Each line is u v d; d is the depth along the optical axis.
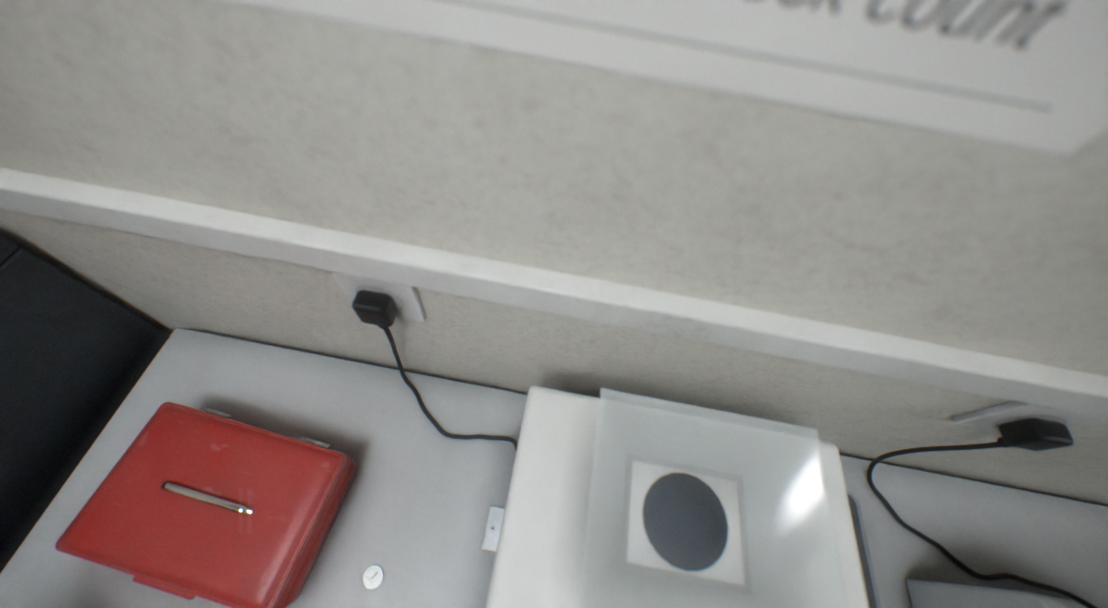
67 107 0.290
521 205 0.297
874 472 0.634
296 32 0.214
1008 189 0.222
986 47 0.169
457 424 0.616
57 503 0.524
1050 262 0.261
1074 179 0.212
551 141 0.246
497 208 0.304
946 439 0.544
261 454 0.499
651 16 0.179
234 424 0.517
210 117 0.275
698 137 0.227
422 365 0.647
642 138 0.233
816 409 0.531
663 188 0.262
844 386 0.460
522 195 0.288
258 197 0.342
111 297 0.619
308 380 0.630
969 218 0.243
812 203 0.252
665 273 0.338
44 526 0.511
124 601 0.482
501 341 0.514
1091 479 0.581
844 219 0.259
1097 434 0.457
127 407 0.588
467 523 0.552
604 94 0.215
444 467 0.584
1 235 0.466
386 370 0.648
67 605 0.476
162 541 0.448
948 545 0.590
